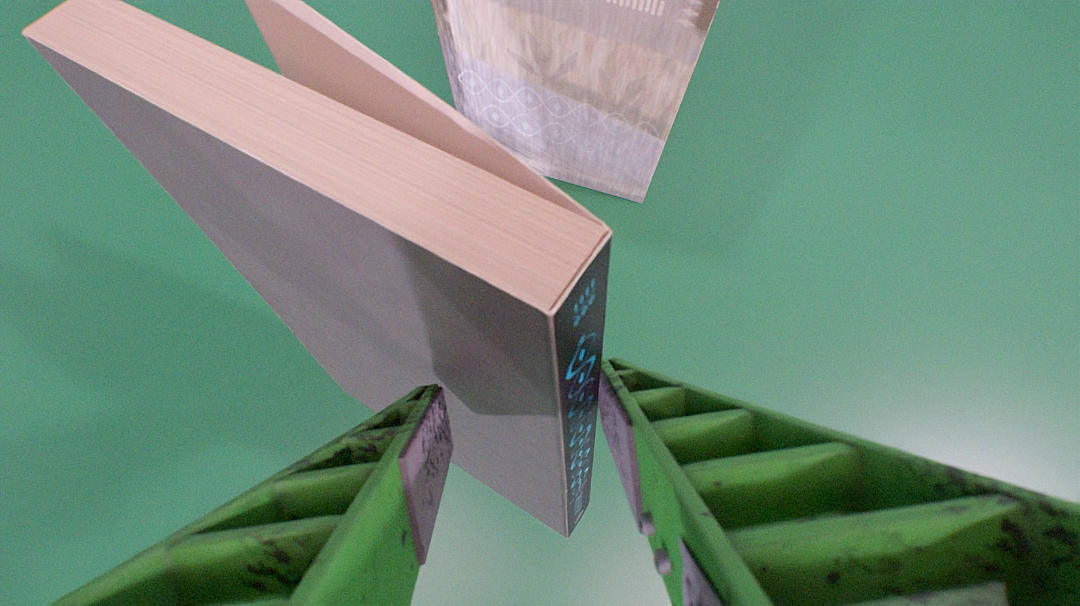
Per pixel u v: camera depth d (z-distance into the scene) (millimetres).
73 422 313
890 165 350
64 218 342
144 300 330
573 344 85
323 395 317
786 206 343
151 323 326
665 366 320
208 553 66
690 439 82
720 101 360
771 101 360
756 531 52
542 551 297
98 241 338
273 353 322
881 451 63
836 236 339
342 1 379
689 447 82
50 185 347
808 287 331
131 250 337
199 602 67
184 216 342
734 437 82
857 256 336
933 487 58
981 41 371
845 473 66
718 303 329
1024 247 337
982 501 51
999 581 51
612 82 250
